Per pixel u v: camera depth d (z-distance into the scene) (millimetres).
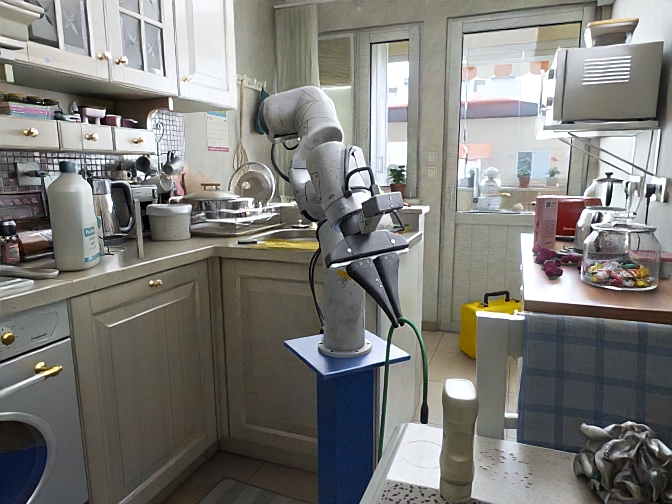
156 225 1846
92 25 1529
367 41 3292
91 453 1311
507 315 820
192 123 2550
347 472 1098
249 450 1951
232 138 2914
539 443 789
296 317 1699
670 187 1507
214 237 1952
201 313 1743
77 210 1282
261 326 1759
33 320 1128
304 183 823
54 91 1776
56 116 1613
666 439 737
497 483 640
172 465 1639
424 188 3309
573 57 1676
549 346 792
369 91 3358
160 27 1819
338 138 913
